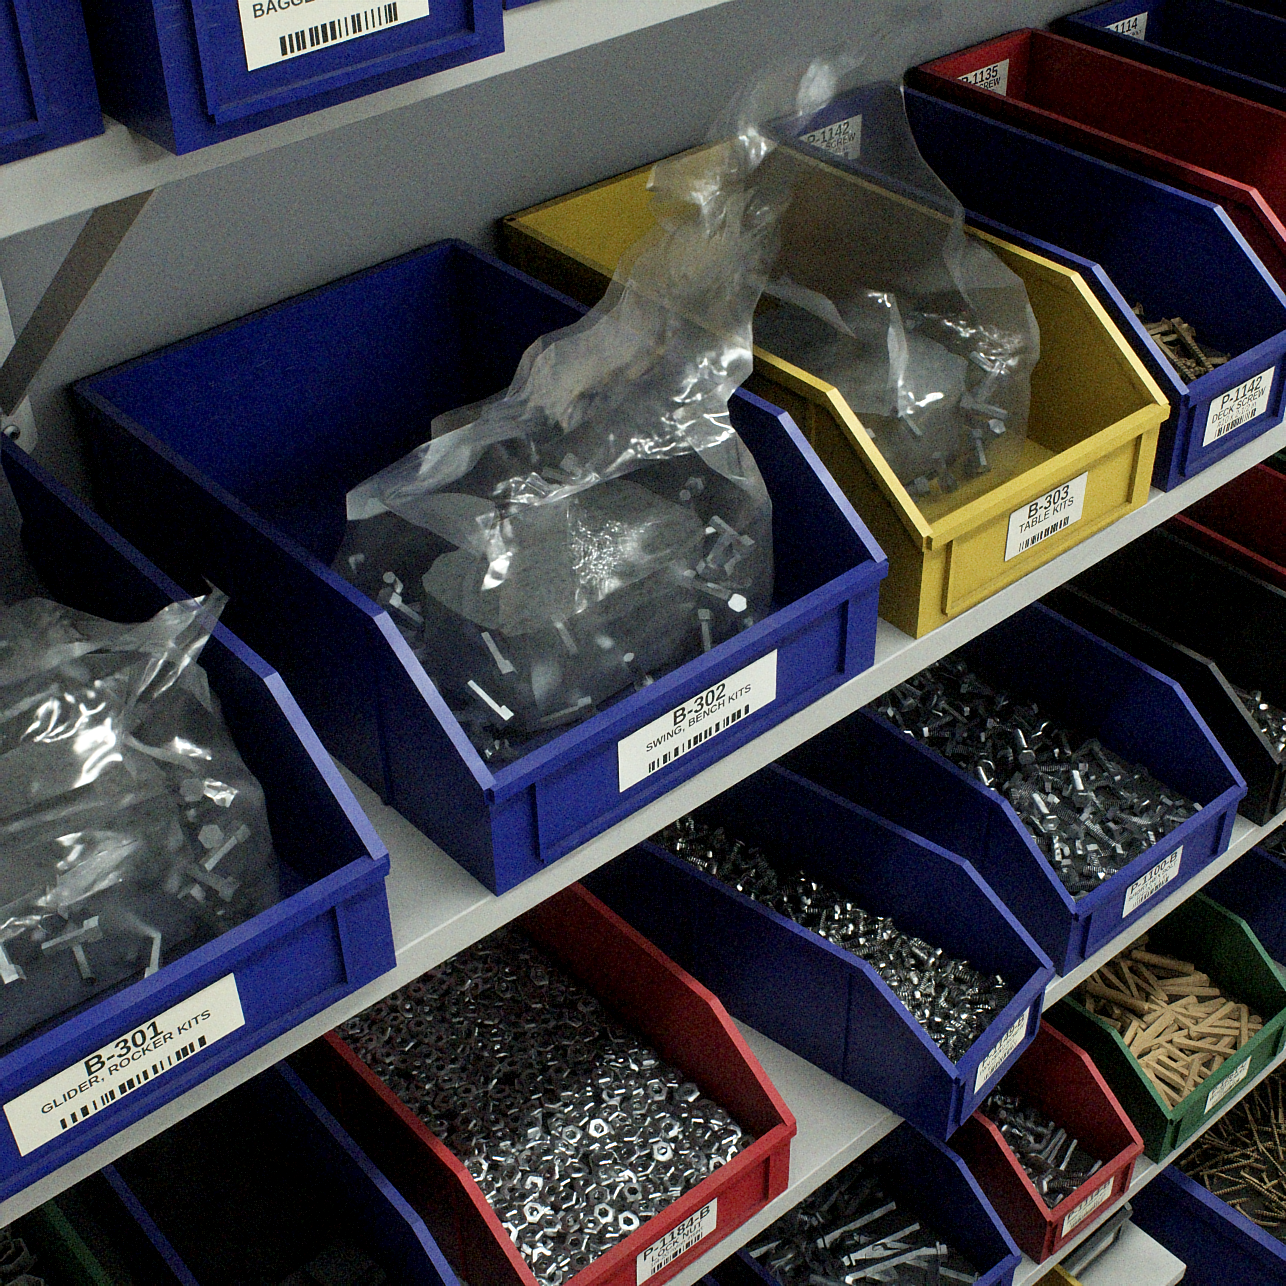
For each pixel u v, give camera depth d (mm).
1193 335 993
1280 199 1075
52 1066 601
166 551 836
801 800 1130
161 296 856
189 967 619
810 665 795
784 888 1146
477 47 502
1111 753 1252
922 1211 1368
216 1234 967
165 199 834
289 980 658
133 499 841
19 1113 600
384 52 484
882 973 1092
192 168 493
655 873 1091
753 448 824
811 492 807
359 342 928
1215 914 1493
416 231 936
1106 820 1196
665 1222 934
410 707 709
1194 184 996
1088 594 1265
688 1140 1003
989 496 830
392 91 523
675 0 576
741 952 1074
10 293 805
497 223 968
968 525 820
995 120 1050
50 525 788
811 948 1025
